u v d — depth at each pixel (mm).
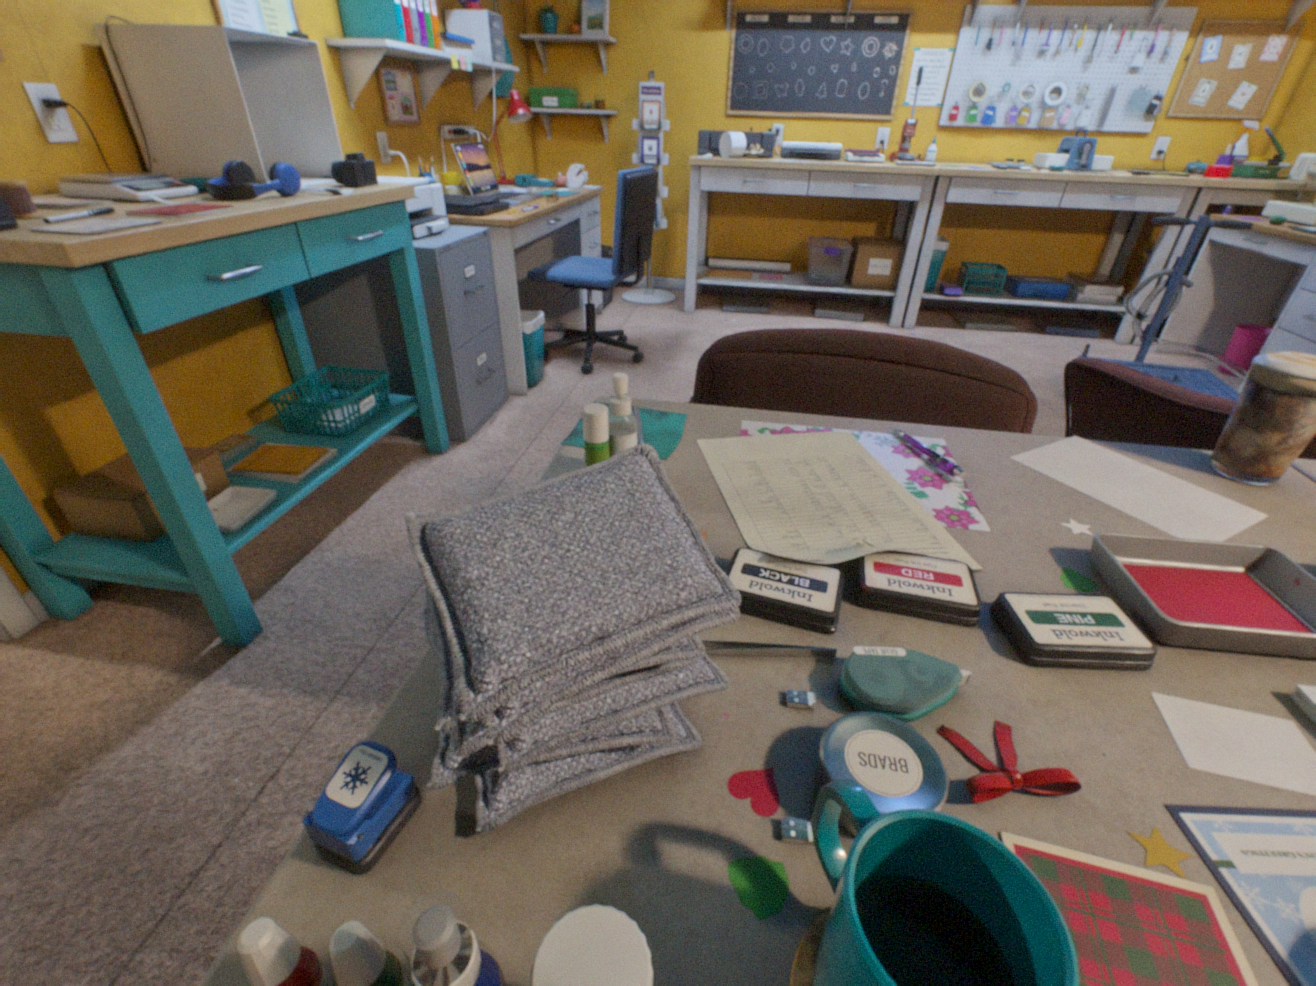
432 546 296
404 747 392
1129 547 573
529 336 2688
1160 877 336
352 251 1618
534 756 324
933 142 3747
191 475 1238
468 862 333
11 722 1242
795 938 306
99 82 1486
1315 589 517
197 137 1530
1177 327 3465
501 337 2562
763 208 4153
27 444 1419
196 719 1260
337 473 2121
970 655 474
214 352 1884
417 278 1968
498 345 2541
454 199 2457
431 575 293
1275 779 390
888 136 3820
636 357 3138
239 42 1705
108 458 1604
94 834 1057
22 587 1441
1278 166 3253
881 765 360
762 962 297
